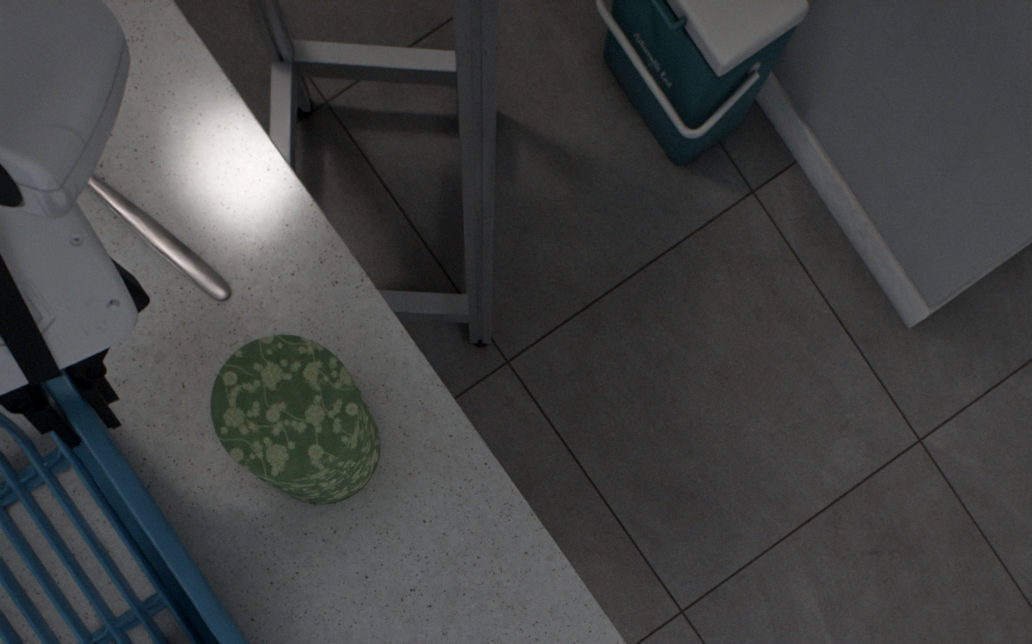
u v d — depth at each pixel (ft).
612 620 4.440
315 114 4.294
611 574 4.436
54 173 0.610
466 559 1.491
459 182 4.350
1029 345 4.576
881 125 3.853
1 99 0.587
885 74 3.656
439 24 4.330
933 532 4.555
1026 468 4.586
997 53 3.149
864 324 4.510
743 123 4.448
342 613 1.477
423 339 4.349
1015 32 3.040
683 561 4.462
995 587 4.584
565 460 4.410
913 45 3.443
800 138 4.335
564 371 4.402
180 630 1.458
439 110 4.337
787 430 4.490
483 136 2.452
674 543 4.457
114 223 1.440
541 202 4.381
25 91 0.596
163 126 1.443
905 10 3.375
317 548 1.472
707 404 4.458
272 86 3.835
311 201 1.462
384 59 3.868
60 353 0.985
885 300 4.516
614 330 4.417
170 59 1.442
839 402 4.508
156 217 1.445
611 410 4.423
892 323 4.521
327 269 1.466
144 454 1.449
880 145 3.933
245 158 1.453
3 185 0.613
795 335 4.485
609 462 4.426
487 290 3.604
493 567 1.494
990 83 3.250
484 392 4.375
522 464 4.395
